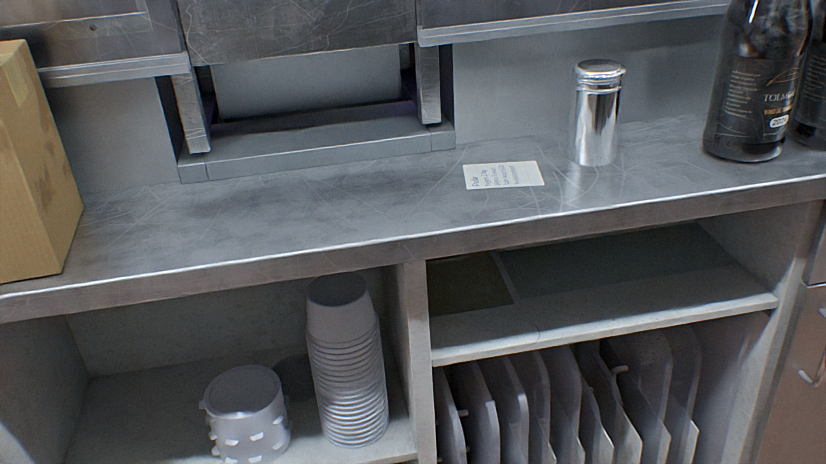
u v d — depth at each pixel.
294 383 1.268
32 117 0.808
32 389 1.064
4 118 0.723
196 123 0.971
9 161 0.738
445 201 0.915
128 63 0.891
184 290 0.826
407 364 1.065
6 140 0.727
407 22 0.955
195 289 0.828
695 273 1.158
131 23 0.880
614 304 1.100
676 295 1.110
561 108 1.066
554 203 0.895
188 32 0.908
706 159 0.977
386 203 0.920
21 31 0.861
